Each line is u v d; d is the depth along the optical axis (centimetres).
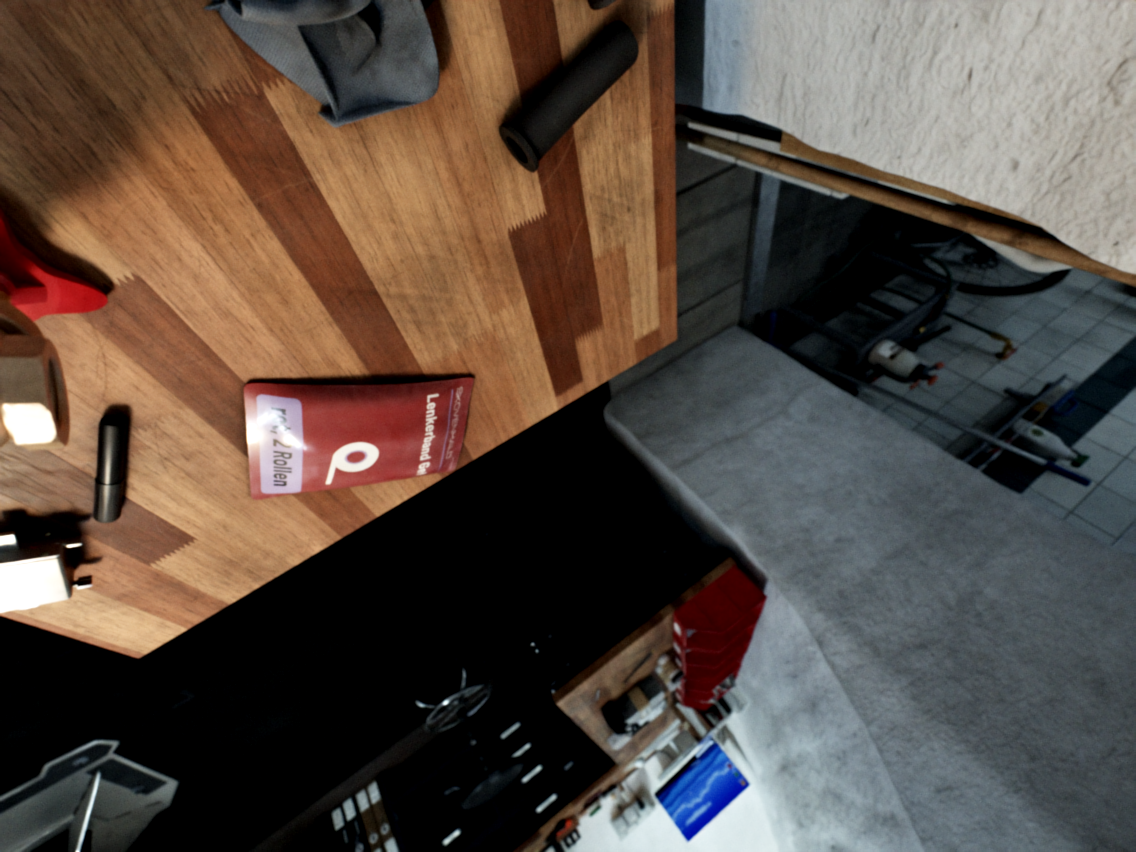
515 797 282.1
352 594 186.5
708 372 207.0
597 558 165.9
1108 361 226.6
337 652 202.9
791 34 63.0
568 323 54.2
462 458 57.5
